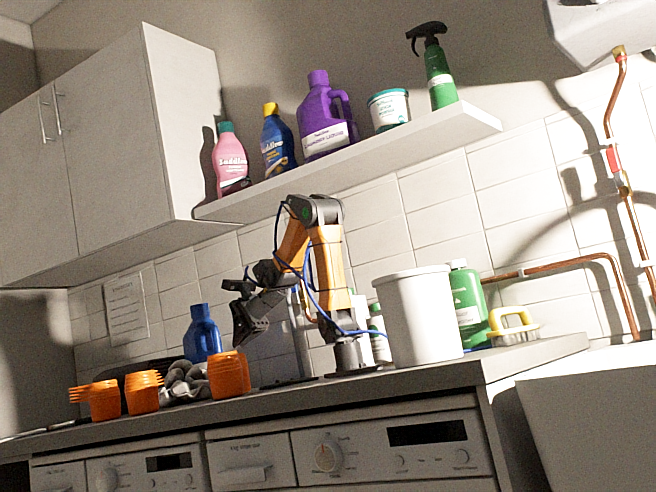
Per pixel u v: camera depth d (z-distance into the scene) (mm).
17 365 2406
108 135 2054
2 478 2242
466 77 1702
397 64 1820
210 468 1320
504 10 1654
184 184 1936
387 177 1816
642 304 1444
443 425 1038
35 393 2432
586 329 1506
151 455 1419
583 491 933
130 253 2205
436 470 1043
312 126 1782
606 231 1490
